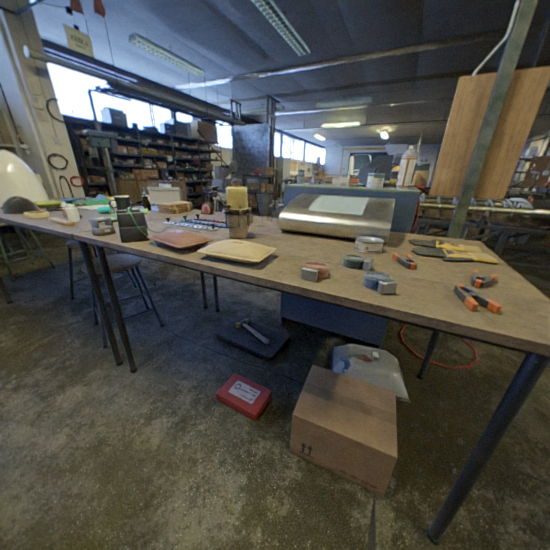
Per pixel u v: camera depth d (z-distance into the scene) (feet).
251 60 15.811
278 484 2.866
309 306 5.371
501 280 2.164
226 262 2.413
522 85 4.154
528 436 3.485
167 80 19.730
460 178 4.949
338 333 5.271
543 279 9.106
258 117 31.882
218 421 3.572
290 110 28.004
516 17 3.839
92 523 2.508
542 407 3.939
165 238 2.748
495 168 4.662
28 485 2.794
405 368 4.665
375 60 15.391
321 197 3.924
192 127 22.883
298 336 5.502
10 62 10.491
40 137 11.674
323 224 3.306
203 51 14.854
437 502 2.747
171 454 3.139
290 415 3.692
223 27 12.343
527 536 2.503
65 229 3.538
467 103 4.531
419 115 28.522
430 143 50.926
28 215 4.201
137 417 3.597
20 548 2.330
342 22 11.722
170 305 6.625
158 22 12.099
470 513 2.664
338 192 4.263
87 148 15.672
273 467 3.031
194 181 23.454
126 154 17.344
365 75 17.778
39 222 3.942
